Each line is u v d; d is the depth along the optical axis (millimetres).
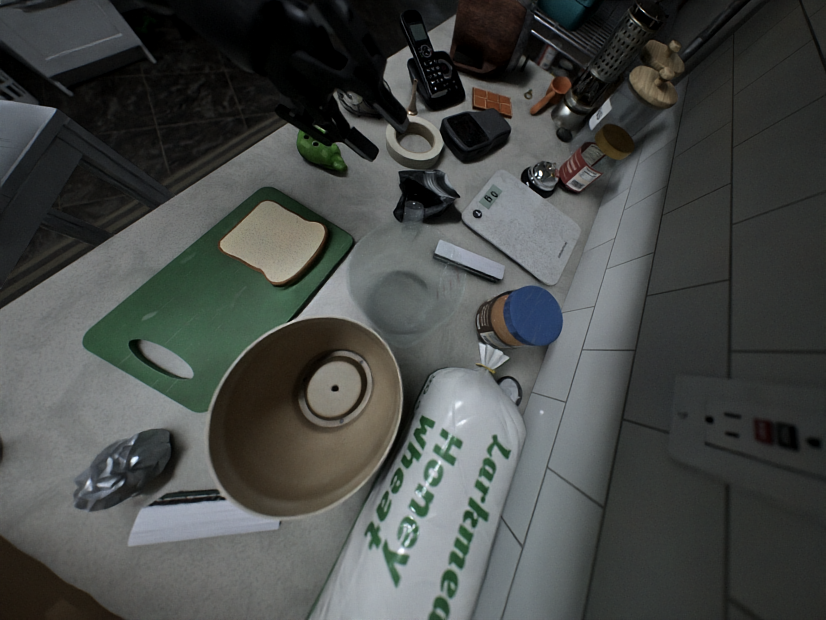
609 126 434
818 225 183
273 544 245
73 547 216
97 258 291
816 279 167
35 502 219
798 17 341
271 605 232
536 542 225
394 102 226
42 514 218
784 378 152
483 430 215
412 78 492
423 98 501
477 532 191
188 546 232
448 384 241
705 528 144
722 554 134
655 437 193
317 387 287
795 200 207
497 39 522
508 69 584
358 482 200
